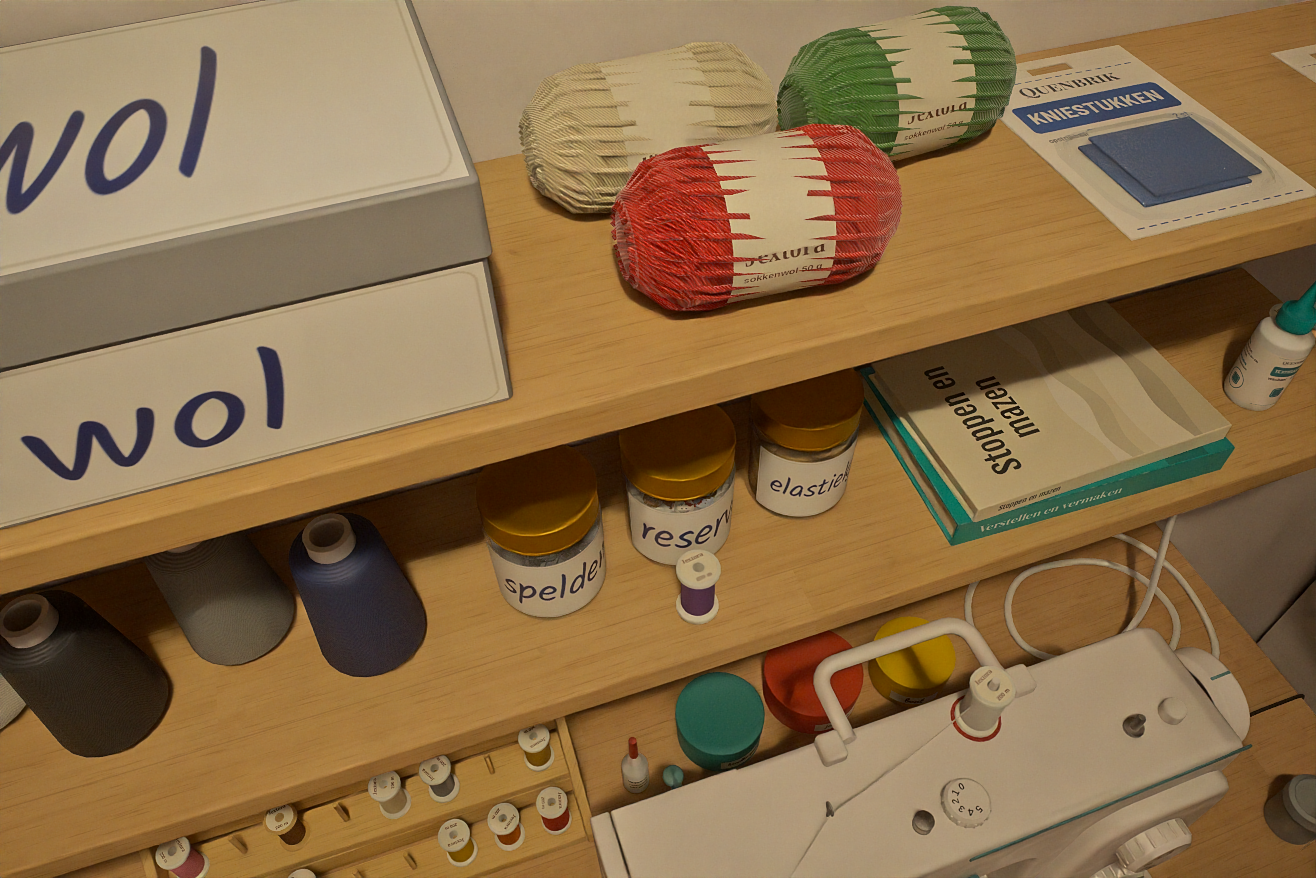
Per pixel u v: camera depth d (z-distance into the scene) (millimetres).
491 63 468
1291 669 1611
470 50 460
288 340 329
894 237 451
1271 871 812
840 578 613
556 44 472
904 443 666
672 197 371
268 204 300
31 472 333
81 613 493
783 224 377
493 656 582
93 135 331
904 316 414
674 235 371
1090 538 644
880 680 918
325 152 319
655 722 919
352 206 299
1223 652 952
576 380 392
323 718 557
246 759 541
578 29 470
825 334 407
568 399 385
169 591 522
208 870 783
